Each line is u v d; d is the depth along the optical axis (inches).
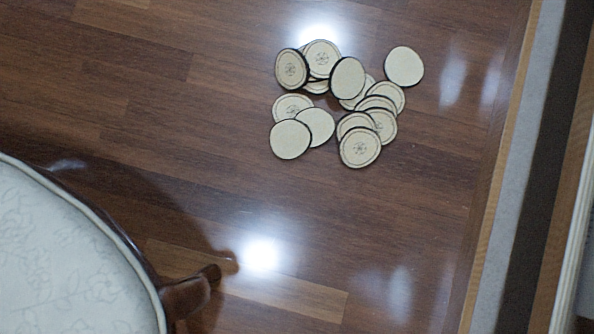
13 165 23.78
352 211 38.75
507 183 35.64
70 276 20.96
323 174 39.06
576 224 24.13
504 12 40.45
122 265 22.31
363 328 37.82
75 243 21.48
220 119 39.53
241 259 38.37
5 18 40.42
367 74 39.51
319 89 38.98
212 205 38.81
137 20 40.40
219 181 39.01
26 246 20.93
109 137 39.38
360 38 40.23
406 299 38.04
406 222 38.66
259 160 39.18
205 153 39.24
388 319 37.89
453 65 39.98
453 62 40.01
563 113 36.17
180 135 39.39
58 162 39.17
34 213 21.52
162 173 39.08
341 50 40.12
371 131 37.69
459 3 40.53
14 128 39.46
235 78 39.88
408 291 38.11
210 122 39.50
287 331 37.80
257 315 37.92
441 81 39.85
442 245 38.47
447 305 37.99
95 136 39.39
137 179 39.03
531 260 35.06
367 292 38.10
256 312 37.95
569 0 37.08
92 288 21.03
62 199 23.67
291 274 38.25
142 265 24.68
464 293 35.23
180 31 40.30
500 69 39.95
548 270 25.12
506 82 38.04
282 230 38.60
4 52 40.12
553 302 23.92
